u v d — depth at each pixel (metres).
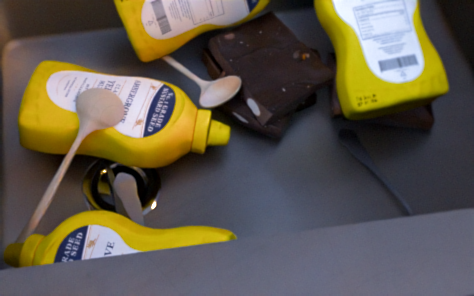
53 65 0.631
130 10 0.618
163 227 0.604
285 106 0.619
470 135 0.654
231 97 0.614
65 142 0.597
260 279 0.275
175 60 0.674
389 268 0.278
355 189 0.623
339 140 0.649
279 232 0.601
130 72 0.697
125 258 0.281
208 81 0.690
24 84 0.689
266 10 0.734
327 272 0.277
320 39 0.719
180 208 0.614
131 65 0.702
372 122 0.658
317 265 0.279
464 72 0.694
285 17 0.736
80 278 0.276
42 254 0.524
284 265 0.279
